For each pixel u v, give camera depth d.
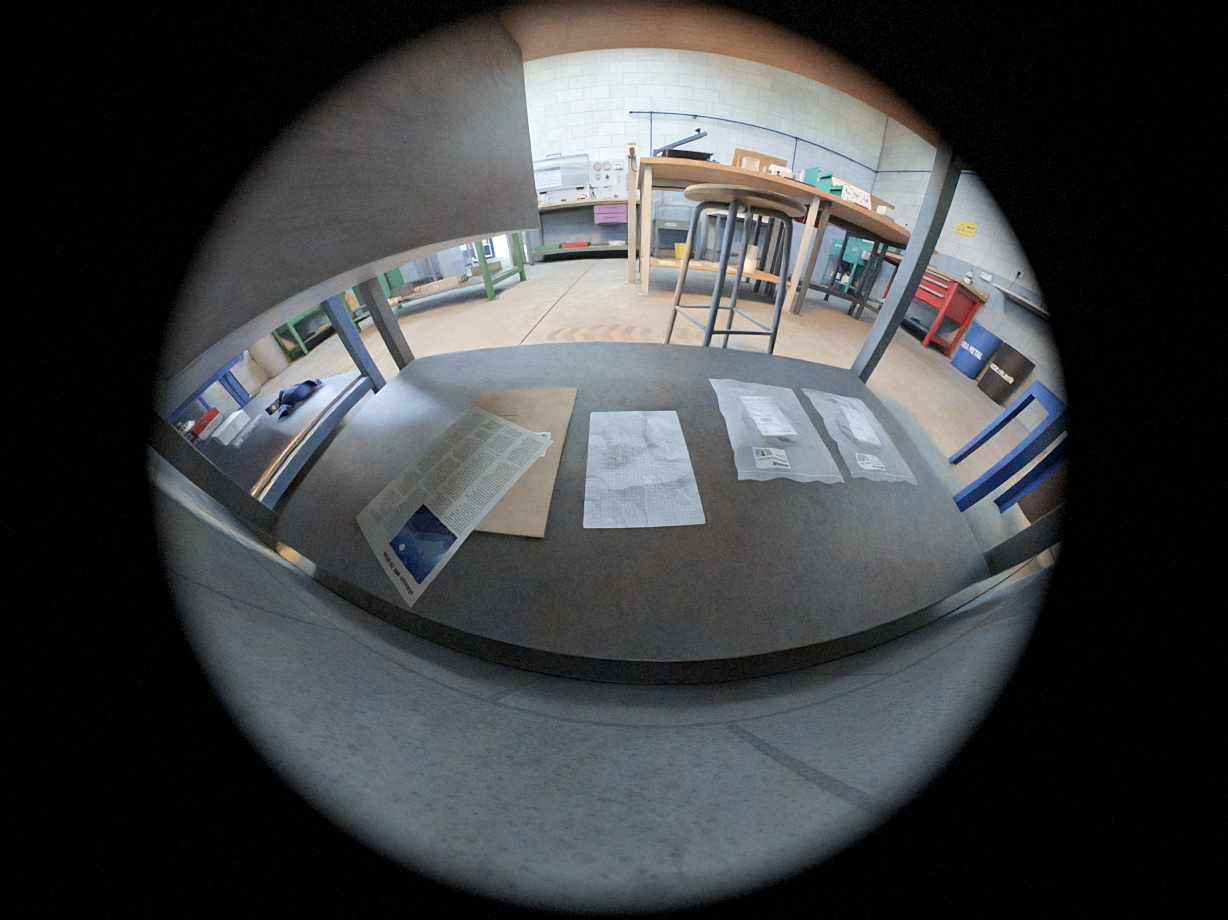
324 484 0.327
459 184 0.168
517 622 0.212
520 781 0.053
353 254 0.097
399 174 0.100
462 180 0.169
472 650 0.308
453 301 1.970
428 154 0.114
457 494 0.311
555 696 0.194
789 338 1.093
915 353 1.285
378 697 0.079
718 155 2.131
